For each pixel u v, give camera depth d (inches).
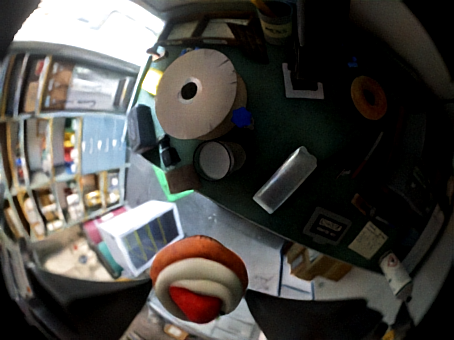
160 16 10.39
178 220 65.53
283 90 10.20
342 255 10.18
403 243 5.45
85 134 41.26
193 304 2.16
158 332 36.98
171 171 15.68
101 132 48.86
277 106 10.69
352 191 9.30
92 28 16.25
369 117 6.93
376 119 6.65
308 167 8.81
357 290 15.60
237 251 57.69
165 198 67.34
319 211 10.28
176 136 11.03
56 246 39.06
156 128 15.79
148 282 2.70
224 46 11.00
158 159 16.46
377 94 5.92
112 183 68.77
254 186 12.72
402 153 5.50
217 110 9.39
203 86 9.50
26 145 17.98
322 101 9.12
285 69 9.37
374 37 3.19
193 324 37.87
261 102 11.11
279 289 28.42
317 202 10.78
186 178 15.04
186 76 9.84
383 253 7.68
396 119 5.91
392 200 7.04
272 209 10.38
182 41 11.54
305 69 5.30
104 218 66.18
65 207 48.31
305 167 8.89
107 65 37.45
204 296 2.38
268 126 11.32
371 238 8.54
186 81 9.90
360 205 8.54
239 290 2.74
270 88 10.56
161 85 10.82
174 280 2.54
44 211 27.56
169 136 15.23
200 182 14.53
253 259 55.54
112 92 55.43
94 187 63.60
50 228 30.53
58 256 37.33
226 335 35.50
